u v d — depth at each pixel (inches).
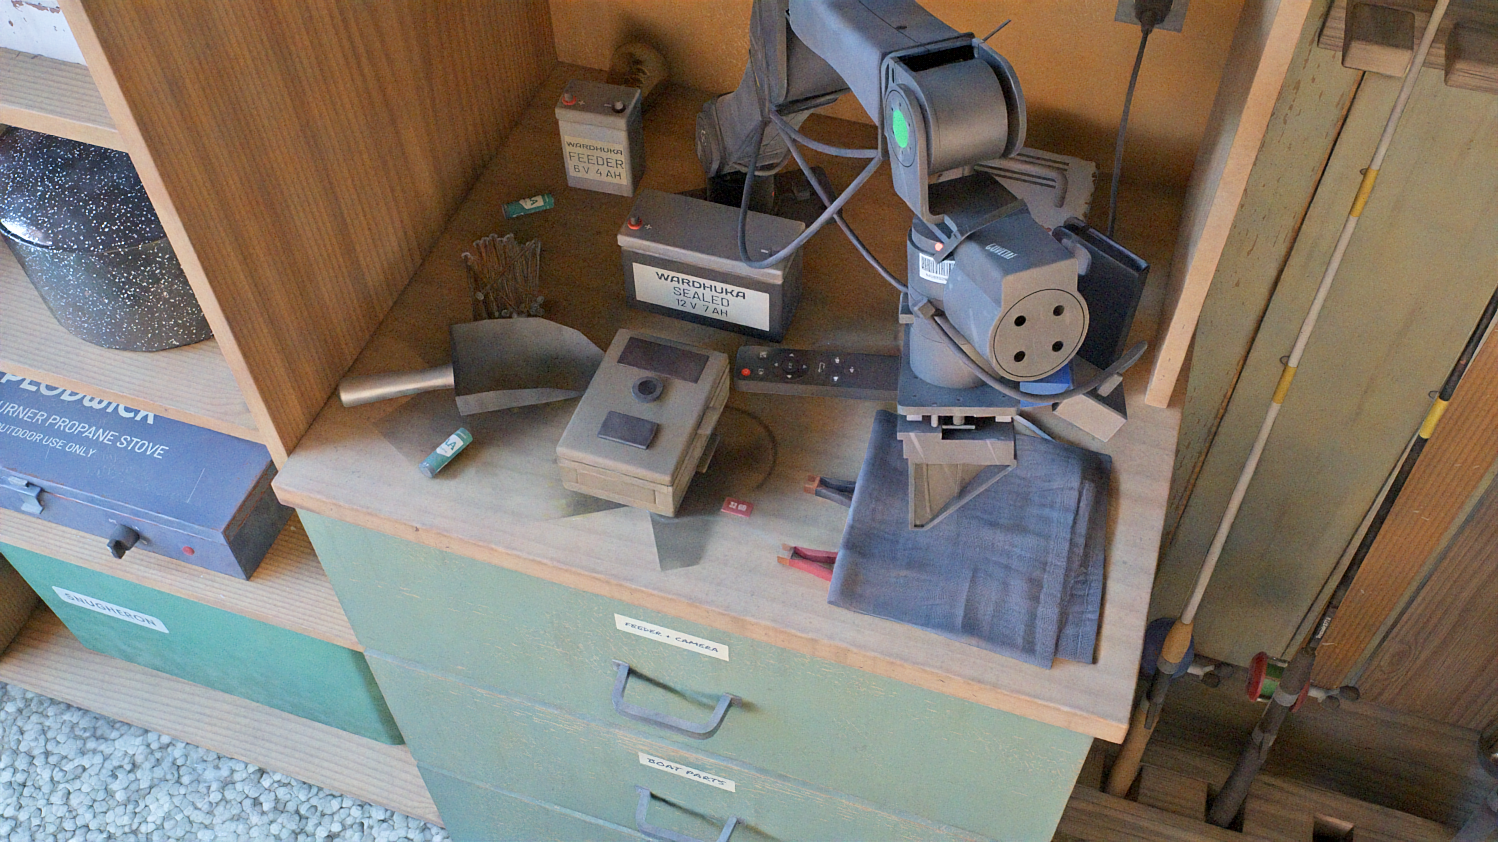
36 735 77.52
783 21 36.12
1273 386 60.40
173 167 36.34
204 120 37.10
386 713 69.52
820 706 45.05
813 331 48.85
